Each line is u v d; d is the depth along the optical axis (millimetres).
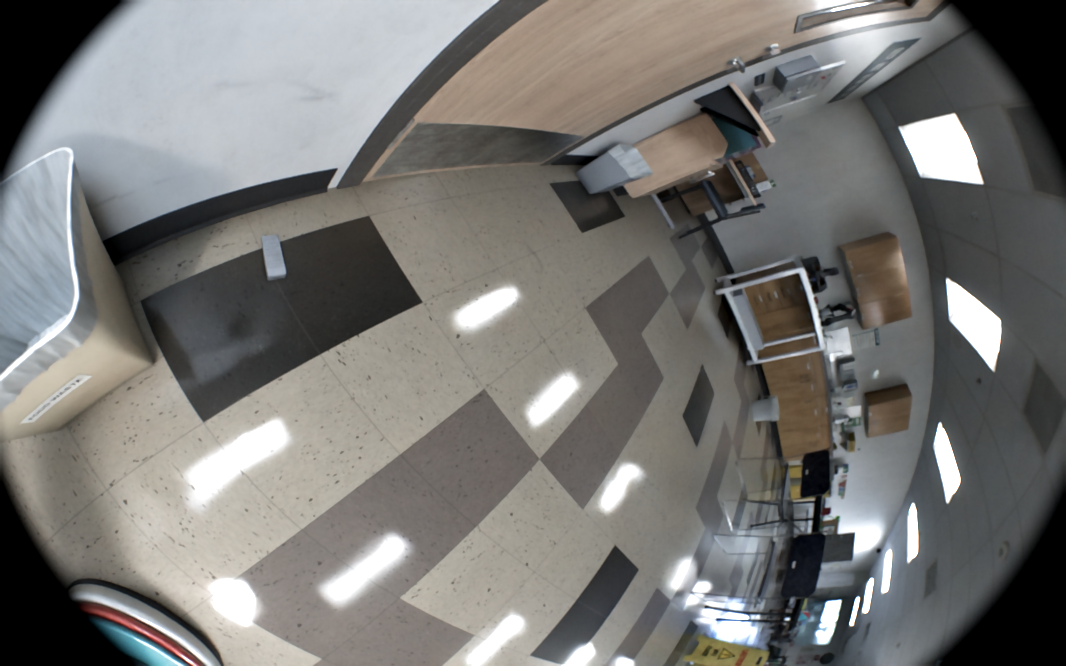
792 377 3364
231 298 511
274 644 262
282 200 618
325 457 568
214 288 486
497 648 595
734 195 2913
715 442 2047
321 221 693
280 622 312
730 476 2182
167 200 325
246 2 102
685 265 2521
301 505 492
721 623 1730
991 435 924
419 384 778
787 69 797
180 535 277
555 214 1401
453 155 909
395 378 740
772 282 3034
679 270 2362
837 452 3877
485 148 965
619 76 726
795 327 3097
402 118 567
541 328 1133
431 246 913
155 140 197
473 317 950
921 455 2771
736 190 2873
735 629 2021
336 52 285
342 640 372
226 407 455
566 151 1371
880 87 1232
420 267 870
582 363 1232
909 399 2619
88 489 154
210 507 355
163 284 398
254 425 487
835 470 3797
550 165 1516
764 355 3464
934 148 1063
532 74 589
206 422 416
